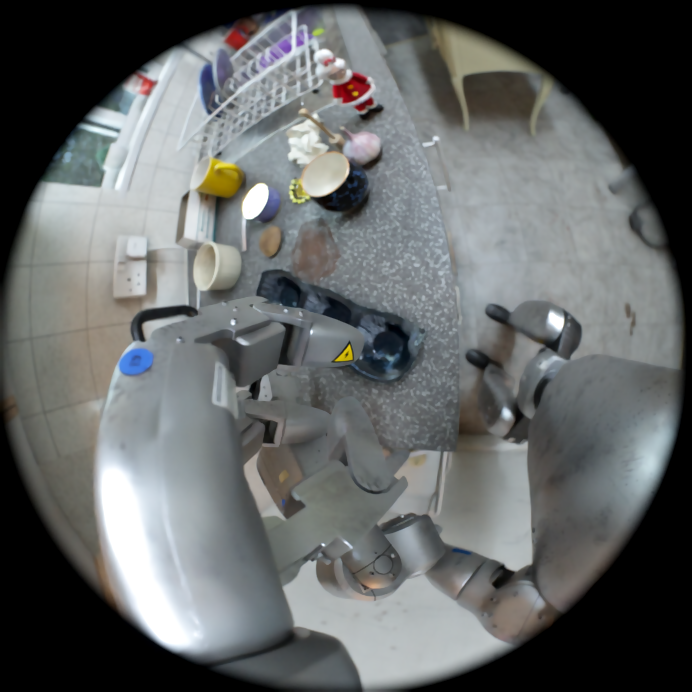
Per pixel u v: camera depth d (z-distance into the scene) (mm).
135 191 355
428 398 298
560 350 332
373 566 107
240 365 79
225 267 394
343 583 99
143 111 315
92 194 247
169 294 501
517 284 899
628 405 80
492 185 846
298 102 315
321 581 116
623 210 447
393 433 329
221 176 354
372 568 106
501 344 981
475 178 880
